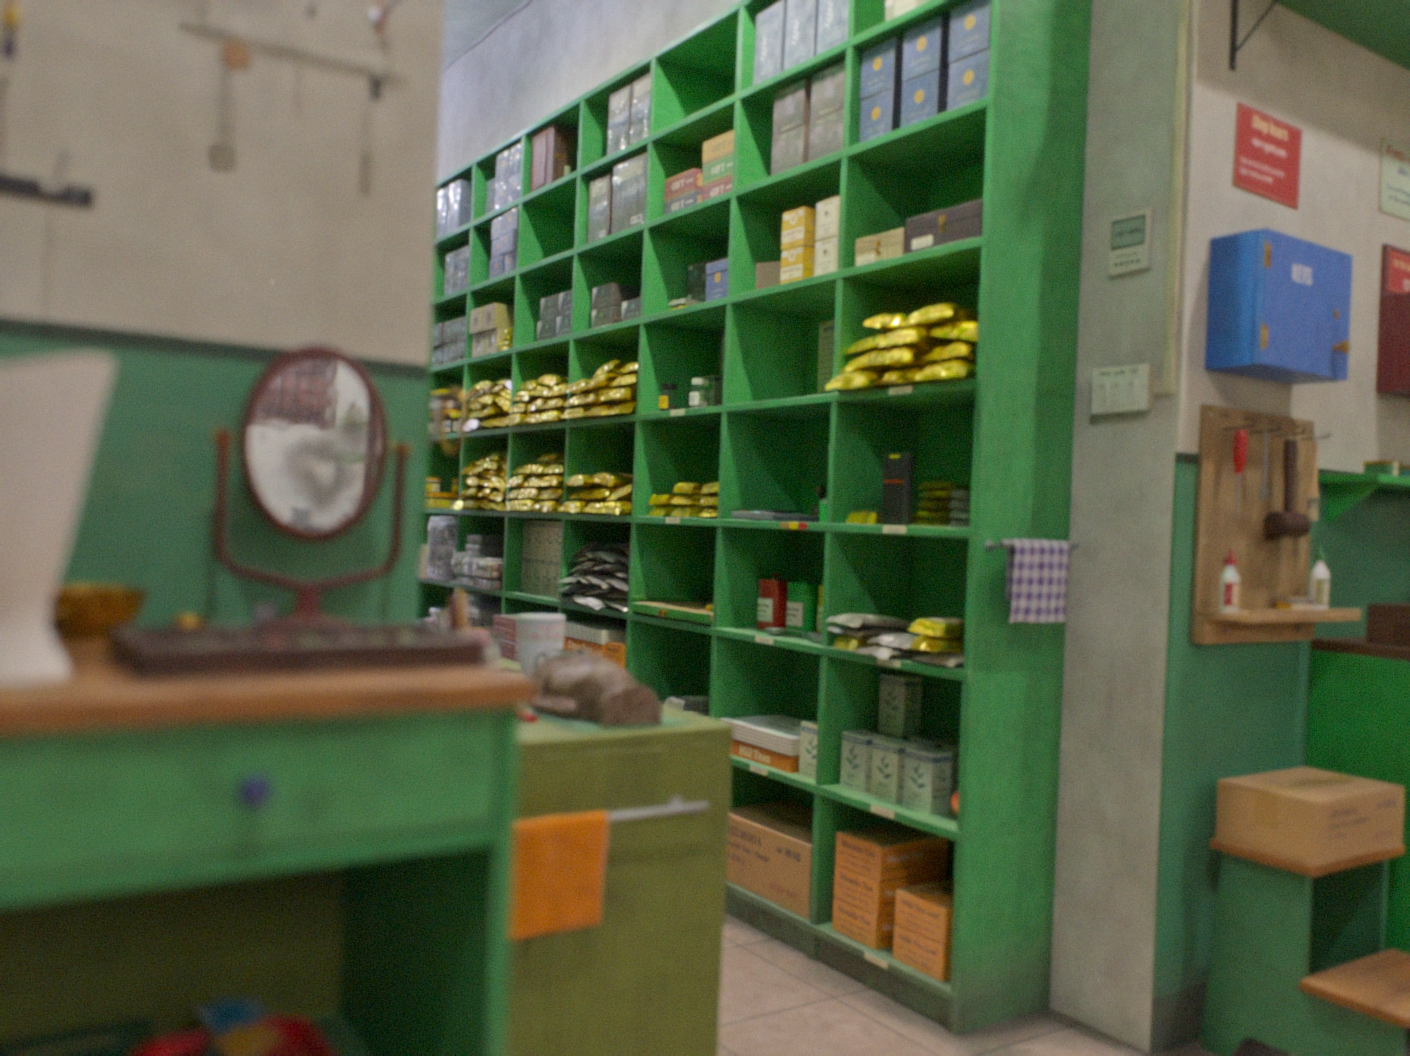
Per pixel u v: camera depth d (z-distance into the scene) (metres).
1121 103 2.419
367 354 1.390
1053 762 2.470
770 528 2.884
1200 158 2.296
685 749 1.666
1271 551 2.440
